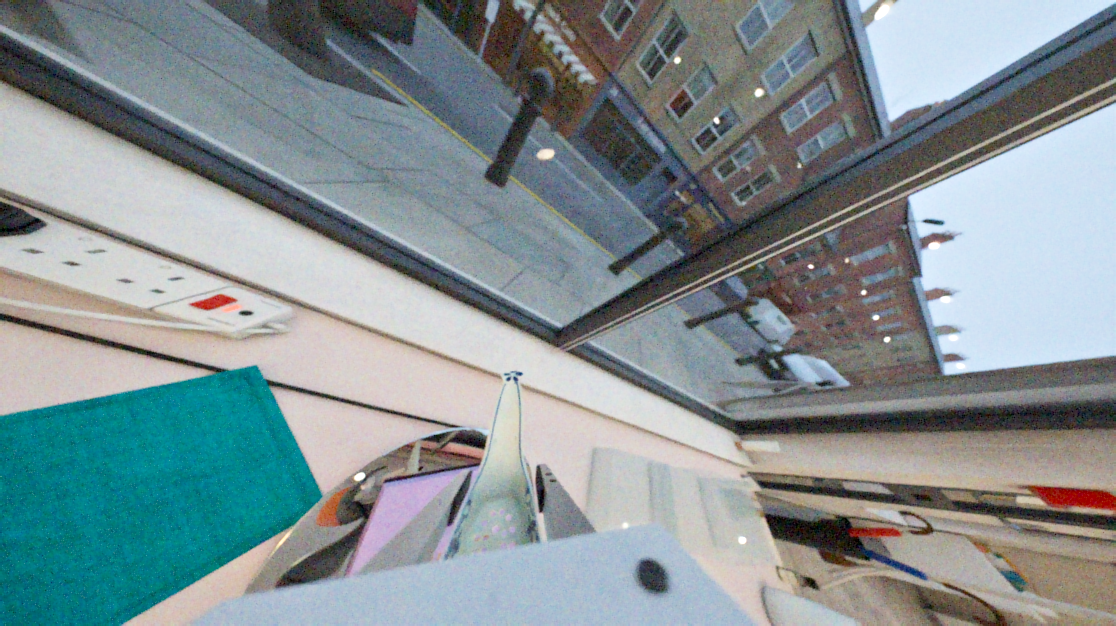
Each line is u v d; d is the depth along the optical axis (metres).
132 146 0.274
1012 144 0.132
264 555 0.185
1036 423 0.490
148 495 0.171
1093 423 0.452
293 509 0.205
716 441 0.756
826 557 1.713
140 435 0.182
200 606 0.160
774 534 1.439
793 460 0.753
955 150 0.175
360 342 0.315
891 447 0.632
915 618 2.154
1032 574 2.393
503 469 0.119
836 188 0.206
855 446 0.679
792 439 0.792
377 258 0.382
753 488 0.730
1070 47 0.143
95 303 0.206
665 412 0.666
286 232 0.323
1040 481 0.471
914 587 2.705
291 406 0.241
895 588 2.300
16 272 0.183
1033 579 2.375
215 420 0.207
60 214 0.218
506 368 0.415
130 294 0.205
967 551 1.950
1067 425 0.473
